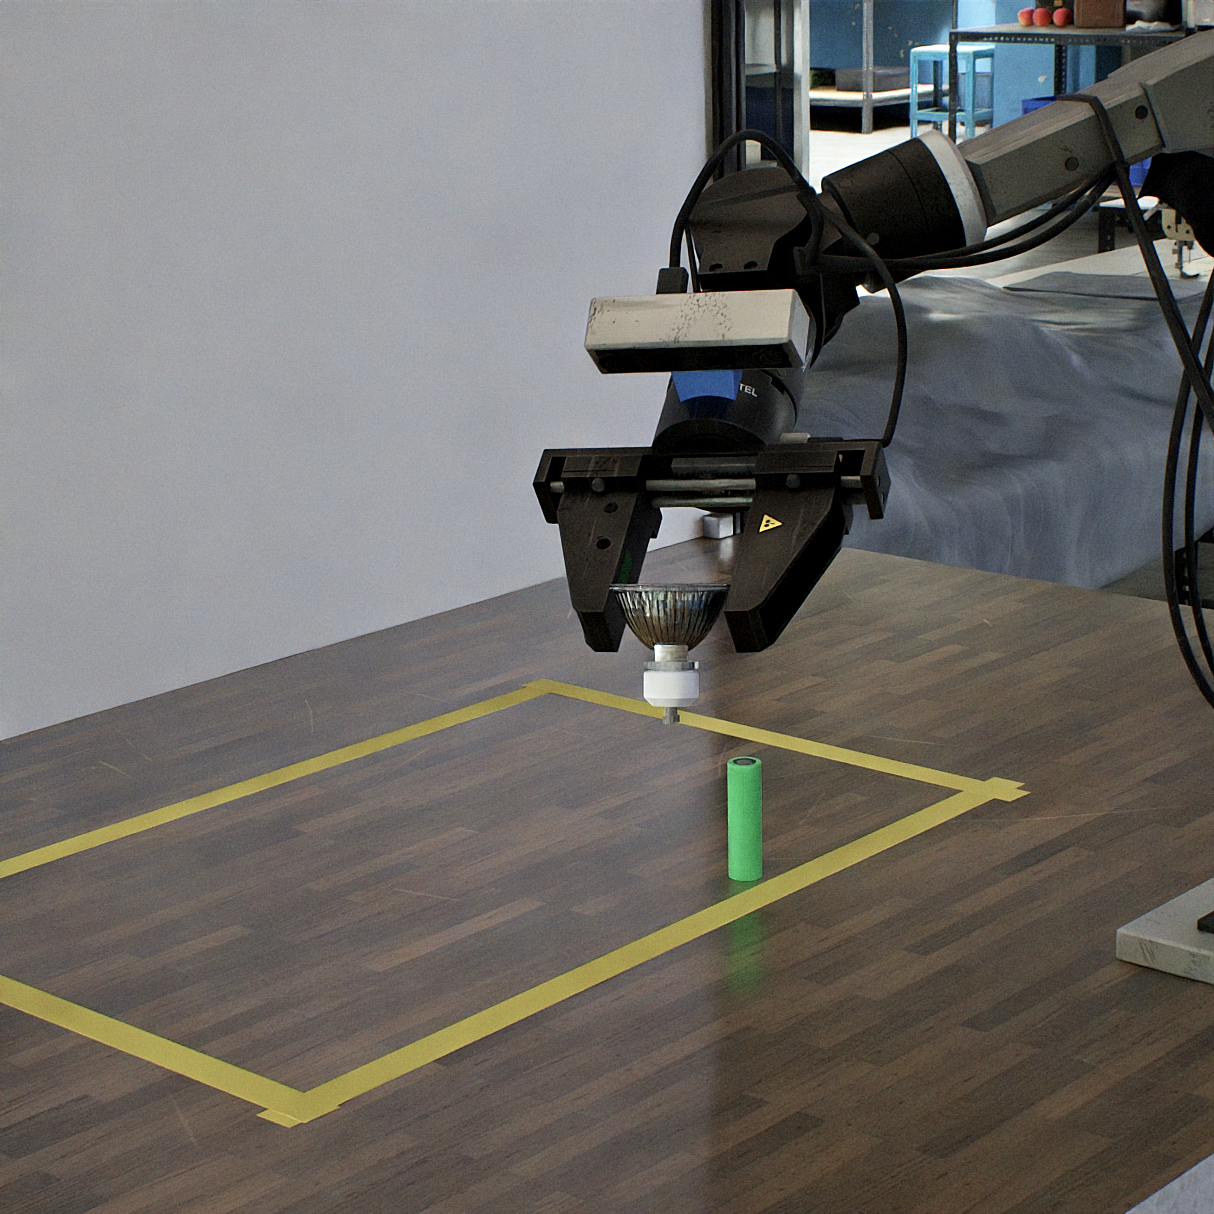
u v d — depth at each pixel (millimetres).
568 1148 1223
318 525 2004
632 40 2177
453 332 2077
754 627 1140
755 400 1204
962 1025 1343
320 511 2003
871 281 1287
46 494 1818
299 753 1781
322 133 1951
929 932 1461
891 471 3008
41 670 1837
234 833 1635
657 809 1660
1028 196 1283
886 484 1189
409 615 2087
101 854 1604
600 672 1946
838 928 1469
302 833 1632
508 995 1391
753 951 1440
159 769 1755
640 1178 1194
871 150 14739
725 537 2328
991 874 1542
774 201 1268
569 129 2139
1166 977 1396
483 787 1707
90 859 1597
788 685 1905
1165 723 1804
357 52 1964
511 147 2094
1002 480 3169
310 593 2008
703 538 2327
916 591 2143
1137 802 1655
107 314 1834
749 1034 1338
